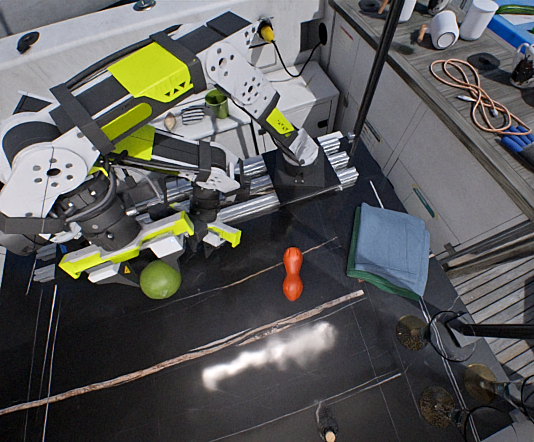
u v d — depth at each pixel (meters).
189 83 0.262
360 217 0.648
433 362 0.516
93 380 0.521
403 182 1.077
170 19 0.987
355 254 0.605
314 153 0.631
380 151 1.165
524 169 0.629
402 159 1.027
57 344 0.555
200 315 0.577
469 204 0.778
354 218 0.675
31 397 0.507
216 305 0.586
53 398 0.506
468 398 0.483
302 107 1.269
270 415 0.486
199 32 0.277
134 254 0.324
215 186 0.453
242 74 0.305
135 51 0.268
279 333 0.554
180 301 0.593
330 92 1.273
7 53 0.920
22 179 0.203
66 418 0.489
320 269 0.616
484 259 0.957
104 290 0.610
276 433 0.472
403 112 0.922
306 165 0.627
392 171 1.128
